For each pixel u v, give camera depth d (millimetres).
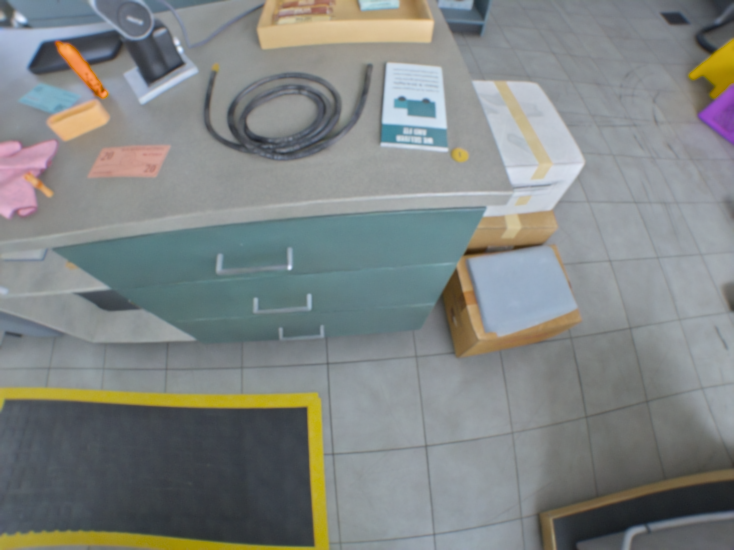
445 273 770
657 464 1117
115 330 1217
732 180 1676
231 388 1261
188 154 510
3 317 1014
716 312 1357
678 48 2197
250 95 559
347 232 577
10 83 616
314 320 1021
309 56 601
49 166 508
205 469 1140
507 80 1923
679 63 2119
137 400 1228
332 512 1098
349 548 1048
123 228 471
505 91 996
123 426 1183
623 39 2220
